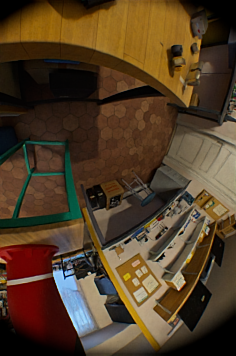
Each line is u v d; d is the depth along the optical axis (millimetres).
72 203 214
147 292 482
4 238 78
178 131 1518
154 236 1140
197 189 1323
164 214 1065
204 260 507
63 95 448
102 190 1268
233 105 441
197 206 1335
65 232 168
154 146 1506
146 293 473
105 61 70
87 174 1121
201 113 920
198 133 1151
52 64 211
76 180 1082
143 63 75
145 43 52
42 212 1055
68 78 296
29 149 586
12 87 196
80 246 309
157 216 832
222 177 903
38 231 120
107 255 899
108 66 82
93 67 311
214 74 441
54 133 651
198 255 673
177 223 1302
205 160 1160
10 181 589
